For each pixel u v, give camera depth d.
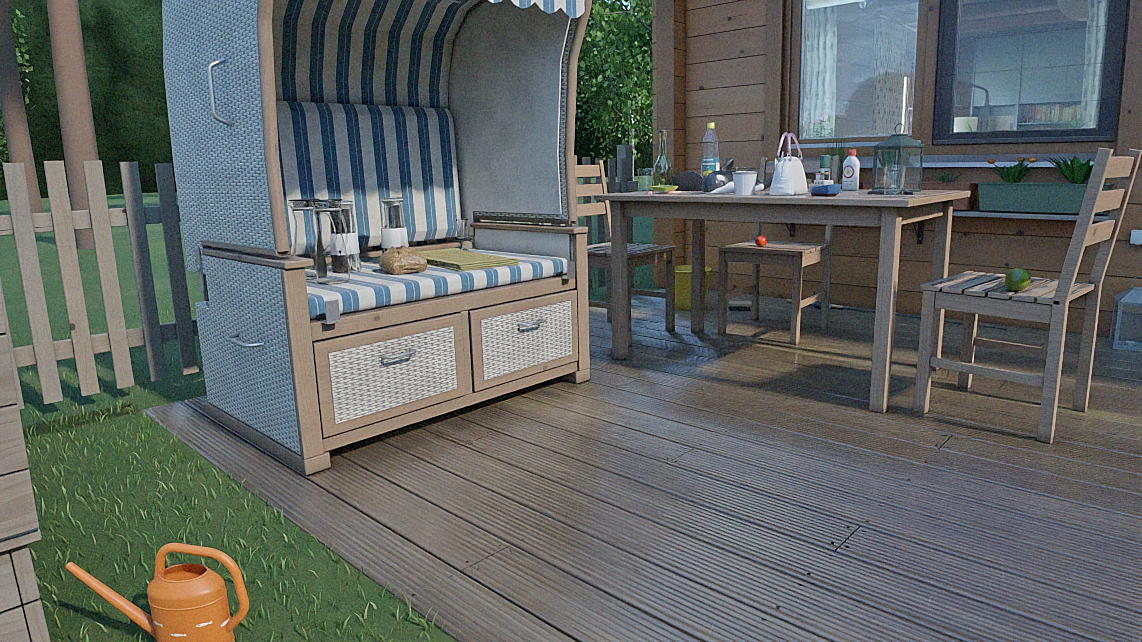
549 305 2.648
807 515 1.723
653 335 3.607
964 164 3.607
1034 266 3.509
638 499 1.834
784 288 4.493
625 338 3.159
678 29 4.610
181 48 2.180
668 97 4.688
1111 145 3.221
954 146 3.696
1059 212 3.230
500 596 1.439
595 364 3.106
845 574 1.469
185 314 2.873
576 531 1.678
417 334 2.229
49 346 2.532
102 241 2.619
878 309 2.358
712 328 3.730
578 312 2.777
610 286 3.895
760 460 2.058
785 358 3.122
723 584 1.448
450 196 3.106
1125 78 3.106
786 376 2.860
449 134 3.078
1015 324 3.612
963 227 3.711
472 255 2.730
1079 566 1.456
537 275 2.637
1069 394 2.539
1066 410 2.379
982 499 1.774
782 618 1.334
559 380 2.885
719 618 1.337
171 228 2.793
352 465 2.086
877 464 2.003
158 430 2.394
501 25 2.818
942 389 2.641
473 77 2.984
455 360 2.358
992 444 2.113
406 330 2.201
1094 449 2.051
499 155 2.952
